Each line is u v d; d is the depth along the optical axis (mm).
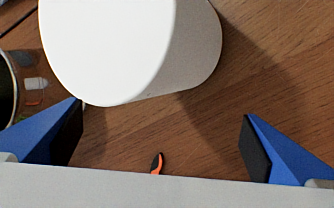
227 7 321
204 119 341
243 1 314
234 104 327
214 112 336
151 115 365
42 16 178
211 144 341
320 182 69
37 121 93
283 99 308
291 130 308
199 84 331
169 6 149
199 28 205
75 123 111
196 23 195
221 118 334
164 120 360
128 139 380
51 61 179
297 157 88
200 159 347
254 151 105
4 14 439
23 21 428
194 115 345
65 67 175
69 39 173
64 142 99
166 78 179
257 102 318
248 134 113
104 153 396
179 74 200
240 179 332
